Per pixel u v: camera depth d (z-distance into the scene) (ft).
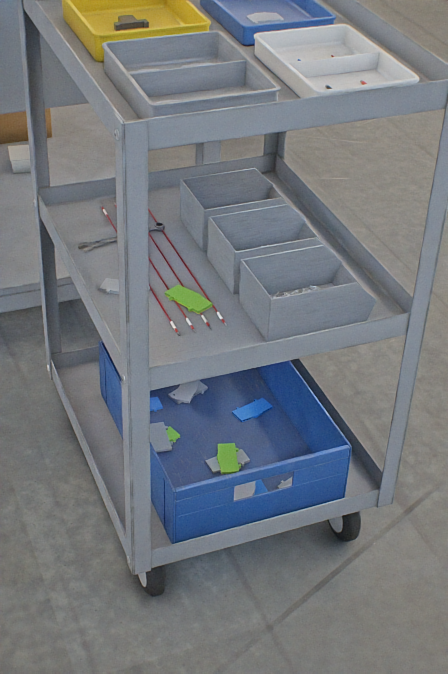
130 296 4.199
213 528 5.360
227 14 4.804
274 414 6.170
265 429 6.059
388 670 5.256
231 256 5.065
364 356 7.372
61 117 8.931
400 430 5.320
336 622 5.486
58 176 8.068
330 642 5.382
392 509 6.169
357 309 4.925
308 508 5.418
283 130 4.034
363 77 4.450
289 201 5.940
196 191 5.661
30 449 6.471
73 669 5.193
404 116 10.699
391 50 4.721
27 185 7.933
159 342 4.811
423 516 6.132
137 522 4.973
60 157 8.328
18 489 6.188
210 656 5.285
